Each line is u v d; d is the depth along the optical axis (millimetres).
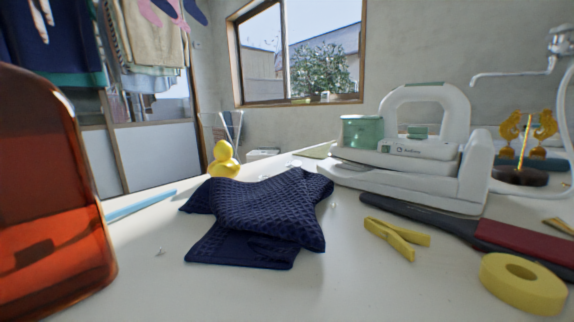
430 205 269
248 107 2457
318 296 157
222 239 227
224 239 227
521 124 951
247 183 332
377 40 1317
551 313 134
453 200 252
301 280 172
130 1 1369
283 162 530
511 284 142
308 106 1821
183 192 369
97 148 2194
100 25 1635
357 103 1482
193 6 1200
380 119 347
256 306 152
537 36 871
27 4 1198
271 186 306
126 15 1363
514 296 141
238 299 158
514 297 141
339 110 1610
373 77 1379
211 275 182
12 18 1164
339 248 208
